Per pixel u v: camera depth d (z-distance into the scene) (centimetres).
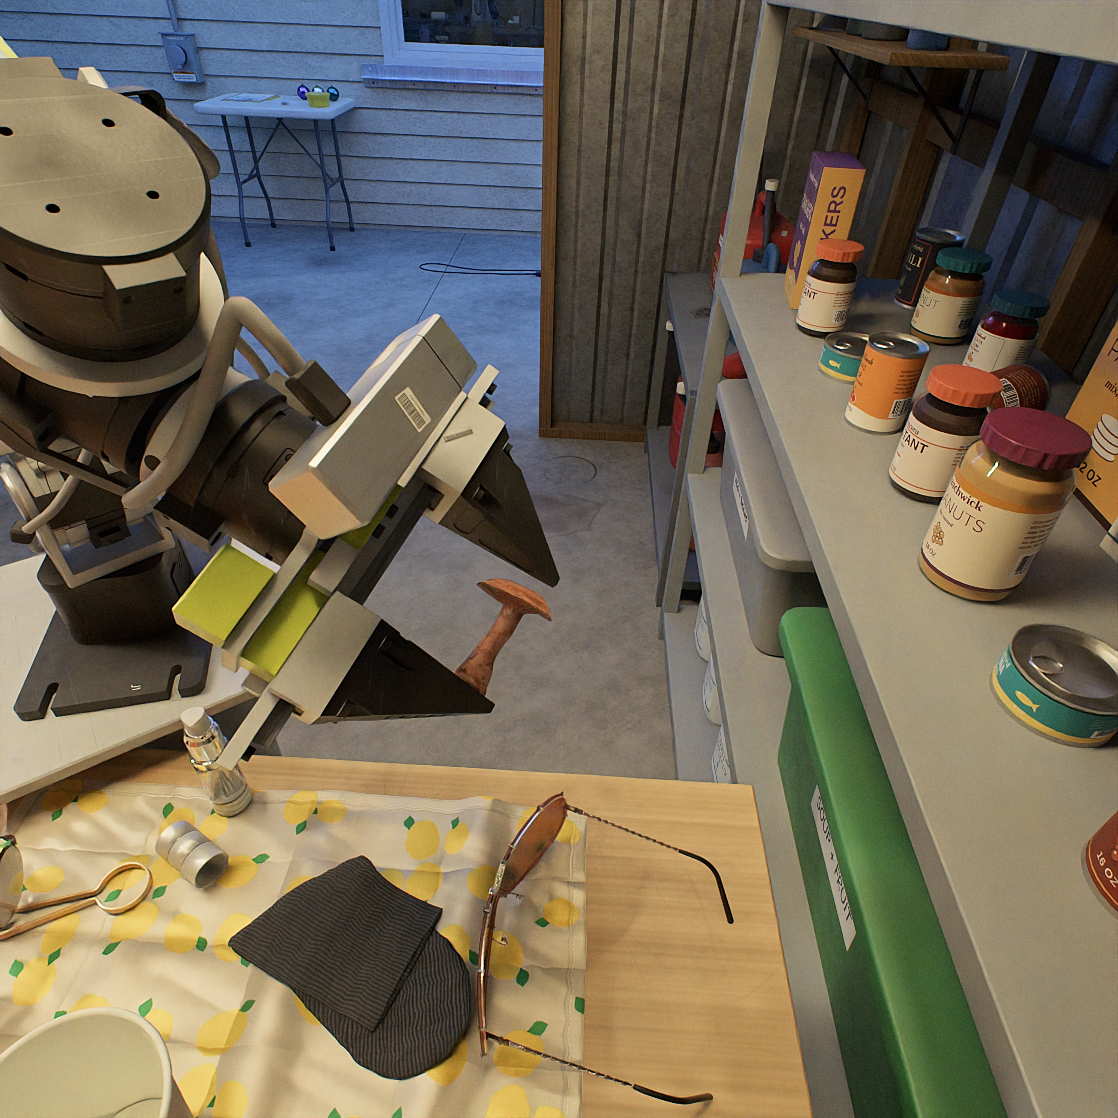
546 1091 39.1
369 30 406.1
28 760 49.8
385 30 404.4
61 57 421.1
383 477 22.4
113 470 49.1
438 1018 40.7
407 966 43.2
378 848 49.4
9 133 18.6
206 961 43.6
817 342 106.6
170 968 43.2
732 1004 42.8
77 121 19.4
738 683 109.5
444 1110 37.8
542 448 262.4
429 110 428.8
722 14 191.5
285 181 458.0
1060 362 109.1
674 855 49.9
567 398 265.0
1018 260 127.7
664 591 181.7
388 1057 39.6
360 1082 39.1
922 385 96.3
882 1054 60.7
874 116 194.8
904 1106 50.9
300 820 50.9
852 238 206.2
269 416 27.0
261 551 27.9
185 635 58.1
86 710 53.0
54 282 18.7
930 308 105.0
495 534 31.8
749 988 43.5
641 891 47.9
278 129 439.8
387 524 29.4
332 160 449.1
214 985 42.6
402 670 27.7
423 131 436.0
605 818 51.9
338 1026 40.8
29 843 48.9
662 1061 40.4
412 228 472.9
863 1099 65.2
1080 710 48.9
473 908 45.8
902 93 168.2
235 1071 38.8
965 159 137.9
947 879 43.2
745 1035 41.5
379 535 27.2
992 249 134.0
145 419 25.7
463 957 43.6
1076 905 42.0
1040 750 50.5
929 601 62.4
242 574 25.2
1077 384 98.1
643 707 170.9
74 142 19.1
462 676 30.7
